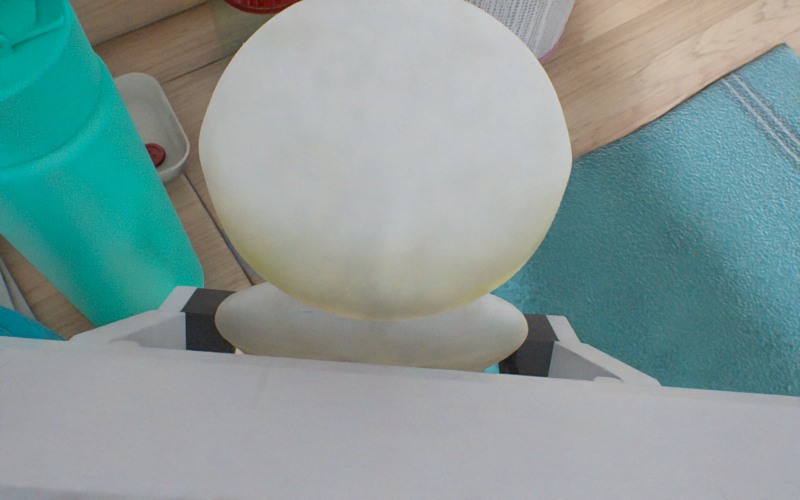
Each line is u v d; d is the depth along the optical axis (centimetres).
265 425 9.6
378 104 8.6
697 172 49.8
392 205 8.5
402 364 14.1
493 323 12.9
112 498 8.1
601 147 50.1
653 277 45.5
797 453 10.1
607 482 9.1
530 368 15.3
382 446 9.4
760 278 46.1
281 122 8.6
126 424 9.4
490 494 8.7
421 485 8.7
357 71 8.6
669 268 46.0
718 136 51.4
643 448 9.9
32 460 8.5
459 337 13.0
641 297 44.8
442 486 8.7
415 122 8.6
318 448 9.2
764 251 47.1
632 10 57.7
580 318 43.8
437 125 8.6
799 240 47.7
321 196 8.6
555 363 15.1
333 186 8.6
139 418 9.5
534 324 15.8
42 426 9.1
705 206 48.5
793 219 48.5
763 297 45.4
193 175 47.2
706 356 43.2
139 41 52.4
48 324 41.6
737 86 53.9
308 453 9.1
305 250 8.8
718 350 43.4
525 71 8.9
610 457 9.6
